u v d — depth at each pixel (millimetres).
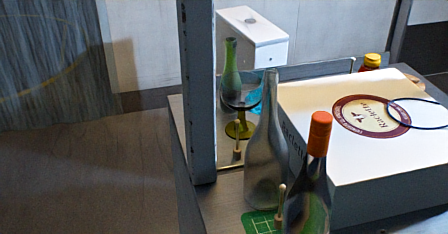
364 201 788
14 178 2104
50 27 3629
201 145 855
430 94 1239
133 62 2412
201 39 725
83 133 2412
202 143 852
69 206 1954
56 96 2734
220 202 879
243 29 1634
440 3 2665
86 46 3337
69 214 1914
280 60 1633
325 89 1008
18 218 1892
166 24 2342
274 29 1636
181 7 690
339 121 900
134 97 2538
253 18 1727
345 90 1005
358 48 2809
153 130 2442
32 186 2059
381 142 842
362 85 1025
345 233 815
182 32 721
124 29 2291
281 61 1637
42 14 3889
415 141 846
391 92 1000
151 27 2328
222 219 841
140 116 2557
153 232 1835
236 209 863
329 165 784
